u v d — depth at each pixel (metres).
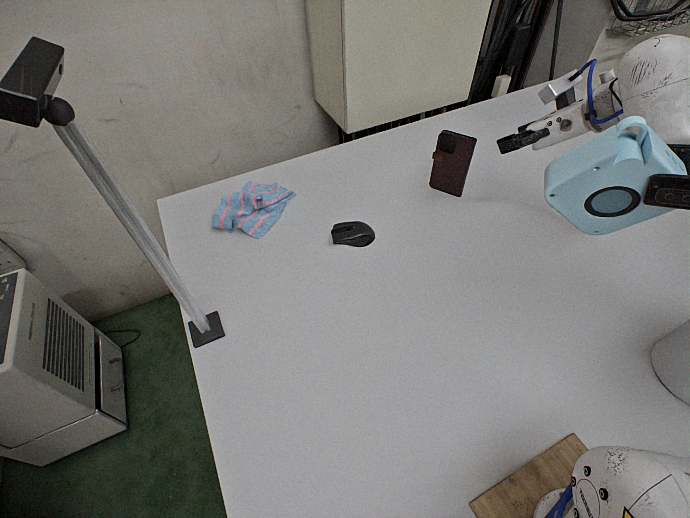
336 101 1.159
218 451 0.563
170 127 1.198
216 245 0.852
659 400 0.593
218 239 0.864
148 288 1.643
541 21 1.313
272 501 0.518
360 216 0.902
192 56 1.084
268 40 1.145
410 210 0.911
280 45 1.172
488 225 0.868
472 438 0.564
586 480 0.285
